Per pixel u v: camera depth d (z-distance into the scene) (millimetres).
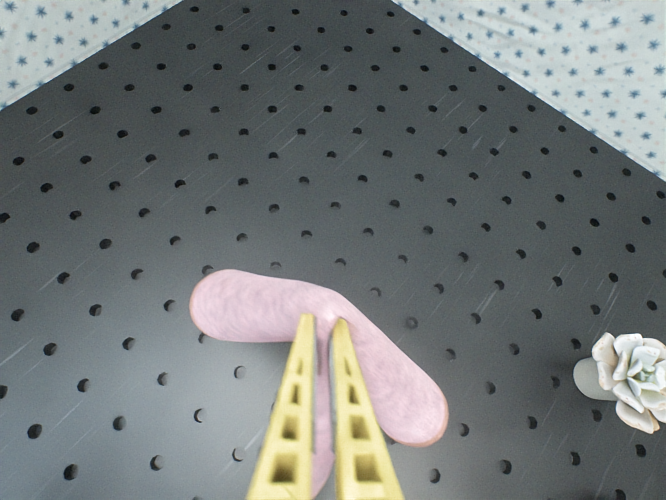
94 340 389
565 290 458
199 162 475
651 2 413
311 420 93
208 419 373
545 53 518
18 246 417
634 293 465
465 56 584
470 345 423
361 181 501
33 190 441
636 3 421
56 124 476
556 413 405
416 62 570
